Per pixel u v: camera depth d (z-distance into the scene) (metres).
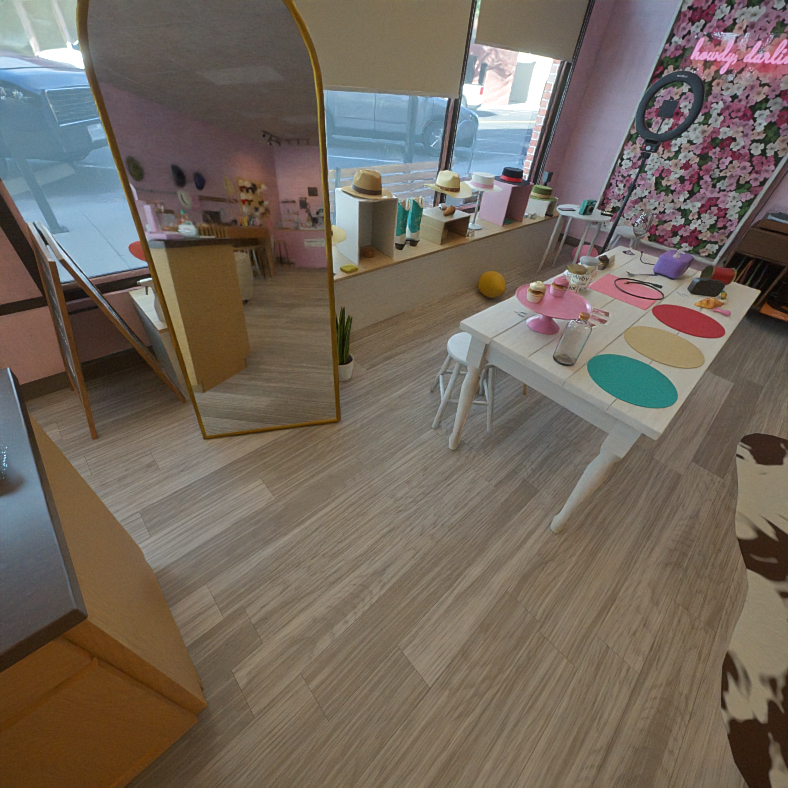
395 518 1.587
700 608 1.417
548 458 1.919
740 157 3.203
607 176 3.937
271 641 1.217
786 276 3.317
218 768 0.994
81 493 0.925
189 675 1.001
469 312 3.040
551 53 3.211
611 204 4.032
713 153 3.320
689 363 1.330
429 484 1.733
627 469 1.909
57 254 1.364
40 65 4.223
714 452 2.058
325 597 1.330
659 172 3.626
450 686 1.169
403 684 1.162
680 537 1.639
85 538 0.759
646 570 1.511
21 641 0.449
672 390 1.197
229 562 1.392
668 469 1.934
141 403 1.962
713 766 1.084
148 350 2.082
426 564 1.450
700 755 1.100
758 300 3.332
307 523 1.535
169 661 0.879
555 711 1.145
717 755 1.103
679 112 3.364
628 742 1.107
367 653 1.215
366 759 1.031
